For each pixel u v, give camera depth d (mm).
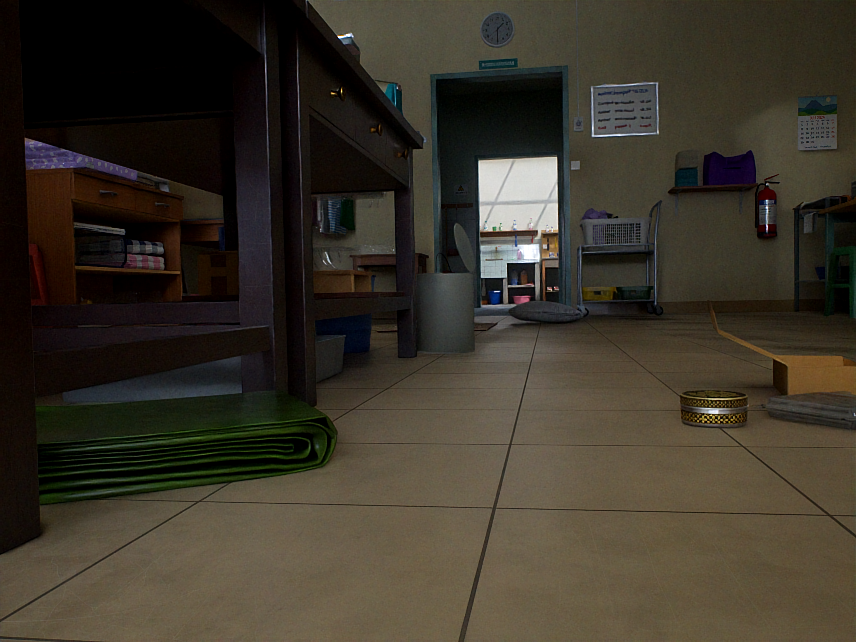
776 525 644
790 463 868
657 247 6376
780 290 6243
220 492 792
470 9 6531
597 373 1857
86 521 698
